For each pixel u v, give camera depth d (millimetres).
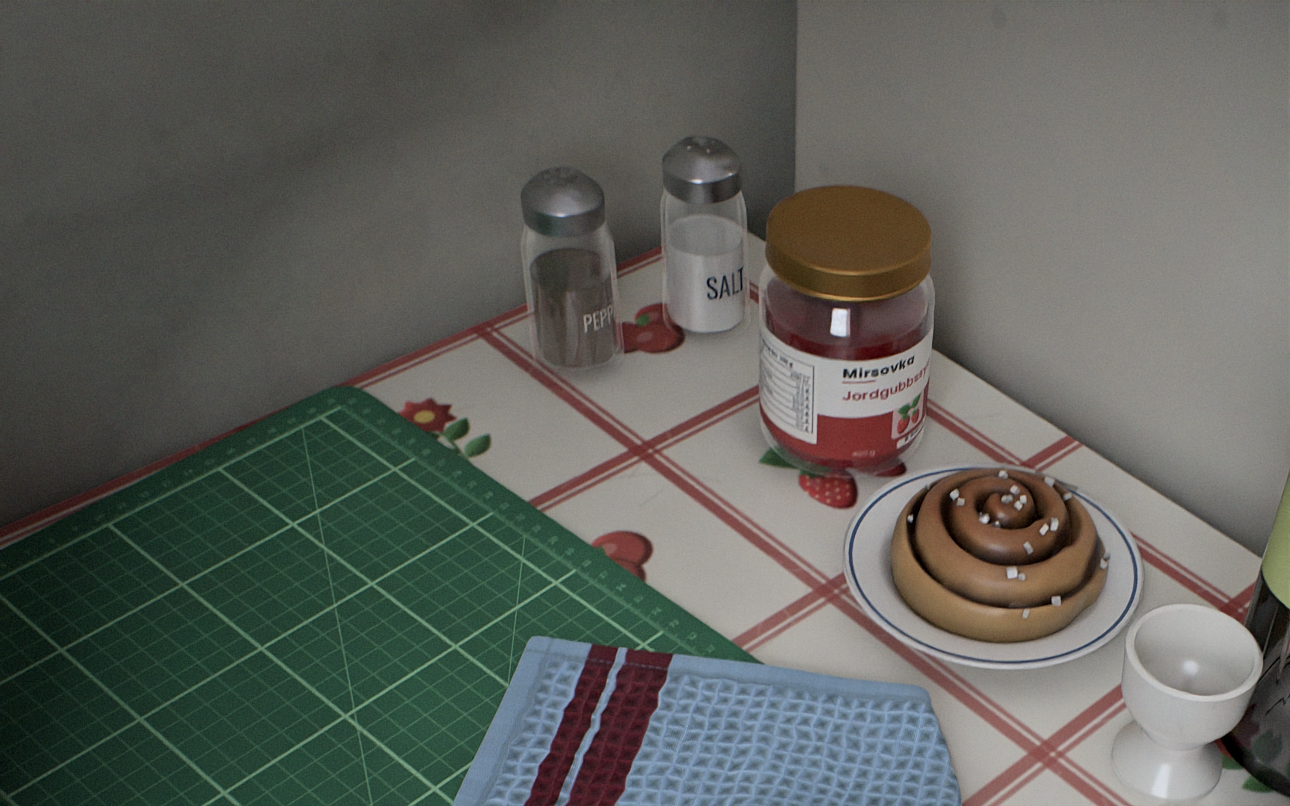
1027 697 623
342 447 683
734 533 672
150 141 619
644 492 685
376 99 679
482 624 620
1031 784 594
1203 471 719
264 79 639
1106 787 596
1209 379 691
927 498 636
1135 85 643
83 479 675
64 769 556
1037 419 743
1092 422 753
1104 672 636
